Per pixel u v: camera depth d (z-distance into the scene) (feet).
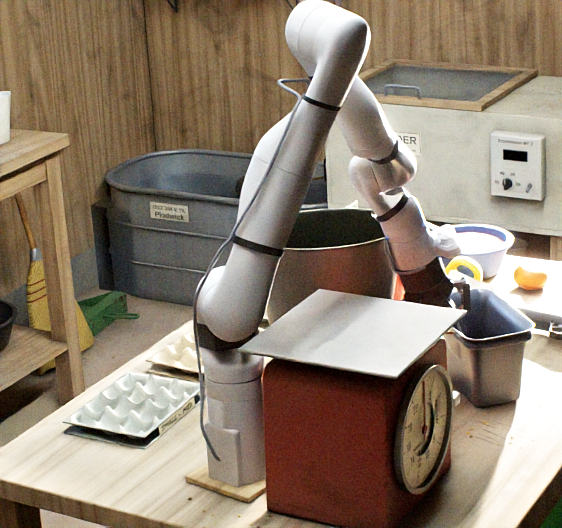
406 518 7.034
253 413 7.262
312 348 6.826
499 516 6.991
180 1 17.832
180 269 17.025
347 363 6.646
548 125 13.720
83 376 14.812
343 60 6.688
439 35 16.293
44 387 15.282
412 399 6.779
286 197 6.862
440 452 7.241
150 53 18.321
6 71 15.982
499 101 14.374
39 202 14.044
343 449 6.829
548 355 8.697
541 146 13.684
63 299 14.350
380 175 7.517
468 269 9.806
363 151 7.336
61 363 14.639
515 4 15.711
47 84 16.655
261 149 6.867
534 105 14.166
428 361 7.010
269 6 17.242
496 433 7.803
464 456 7.585
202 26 17.802
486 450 7.631
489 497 7.169
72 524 12.585
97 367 15.691
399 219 7.632
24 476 7.649
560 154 13.762
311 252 7.814
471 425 7.910
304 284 7.902
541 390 8.258
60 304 14.367
